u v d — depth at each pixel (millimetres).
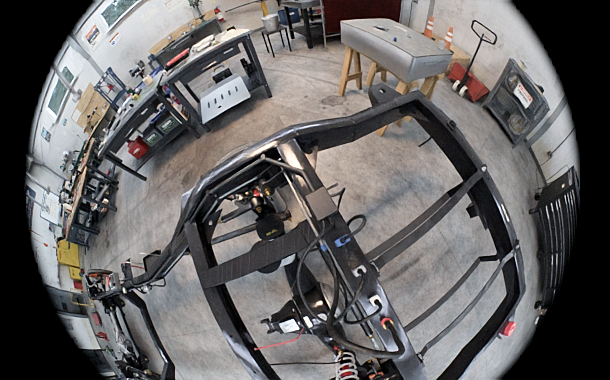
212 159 1596
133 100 1083
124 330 854
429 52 666
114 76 1573
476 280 773
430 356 602
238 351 419
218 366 798
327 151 1425
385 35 772
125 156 2140
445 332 311
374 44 844
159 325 968
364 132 738
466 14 762
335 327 627
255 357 417
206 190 551
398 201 1180
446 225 1032
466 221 995
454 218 1034
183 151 1738
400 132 1397
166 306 1065
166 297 1105
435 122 639
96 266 1344
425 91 1065
